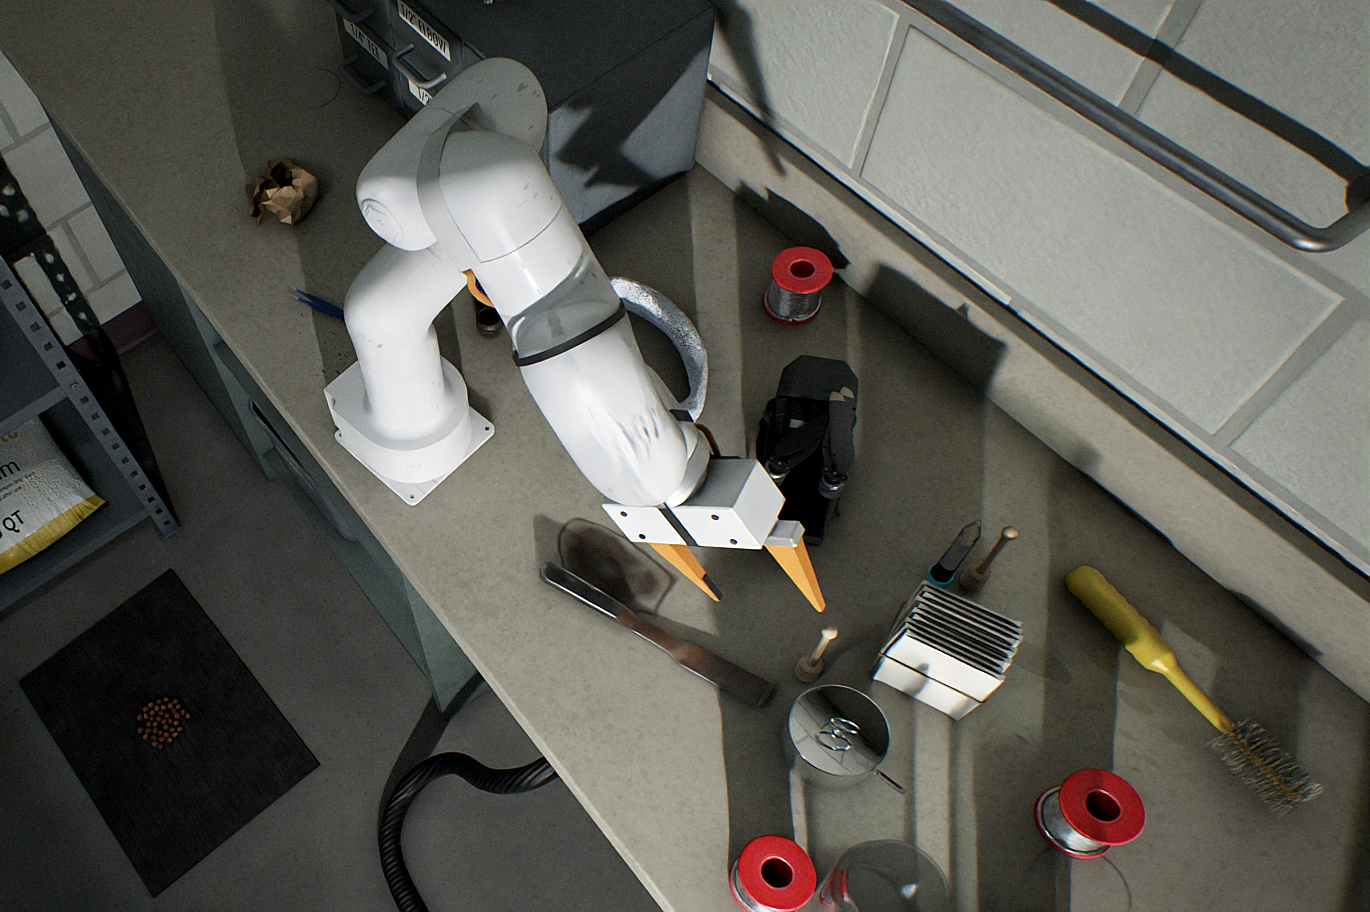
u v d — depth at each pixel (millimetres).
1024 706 1044
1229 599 1057
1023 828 998
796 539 912
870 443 1186
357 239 1430
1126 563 1087
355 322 1050
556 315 811
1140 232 948
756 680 1084
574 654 1137
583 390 804
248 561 2263
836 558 1136
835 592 1121
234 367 1905
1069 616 1073
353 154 1497
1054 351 1090
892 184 1160
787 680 1090
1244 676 1025
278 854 1988
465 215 785
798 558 929
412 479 1245
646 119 1261
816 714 1023
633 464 839
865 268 1235
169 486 2376
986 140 1029
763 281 1299
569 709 1112
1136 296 987
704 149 1364
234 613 2216
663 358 1275
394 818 1948
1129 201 941
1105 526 1106
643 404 814
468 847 1939
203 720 2120
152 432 2446
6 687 2227
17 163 2068
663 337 1288
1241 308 910
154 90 1618
